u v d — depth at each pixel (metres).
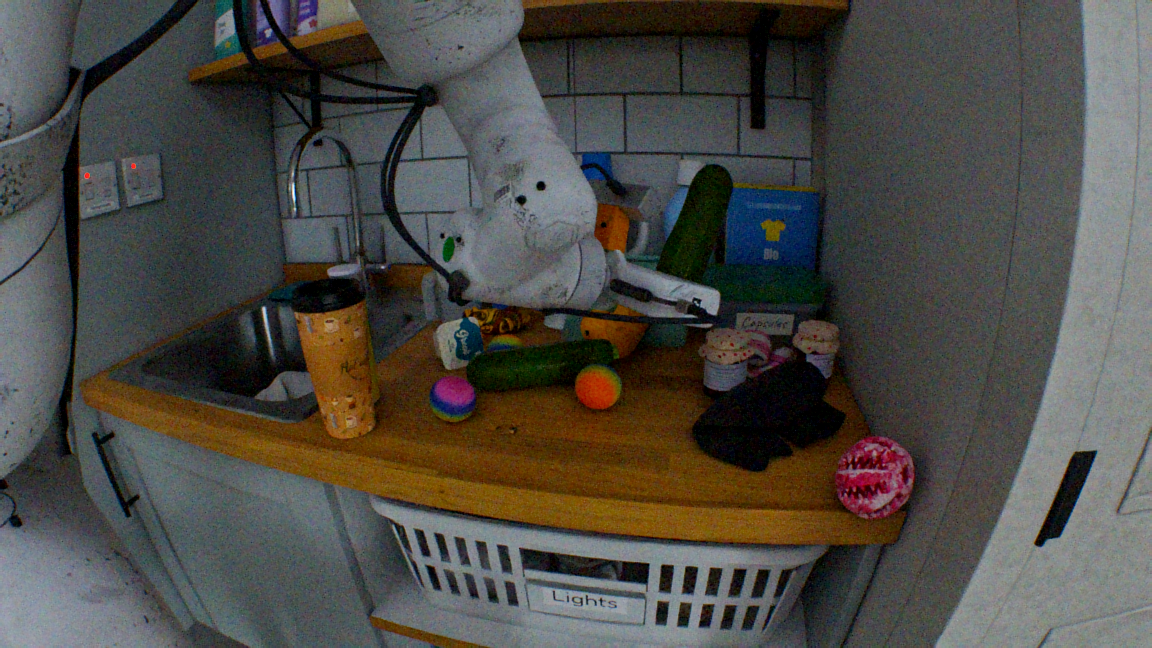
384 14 0.236
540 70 0.942
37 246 0.088
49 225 0.093
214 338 0.897
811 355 0.622
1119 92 0.166
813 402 0.521
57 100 0.090
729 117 0.898
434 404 0.572
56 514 0.106
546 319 0.503
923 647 0.306
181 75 0.808
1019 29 0.225
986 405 0.292
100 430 0.685
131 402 0.601
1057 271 0.216
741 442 0.510
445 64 0.264
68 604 0.083
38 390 0.089
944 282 0.374
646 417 0.593
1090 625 0.256
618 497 0.459
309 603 0.679
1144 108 0.166
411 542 0.610
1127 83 0.163
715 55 0.868
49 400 0.095
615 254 0.513
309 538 0.608
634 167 0.962
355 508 0.627
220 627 0.822
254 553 0.674
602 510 0.461
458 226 0.421
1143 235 0.186
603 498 0.459
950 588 0.293
